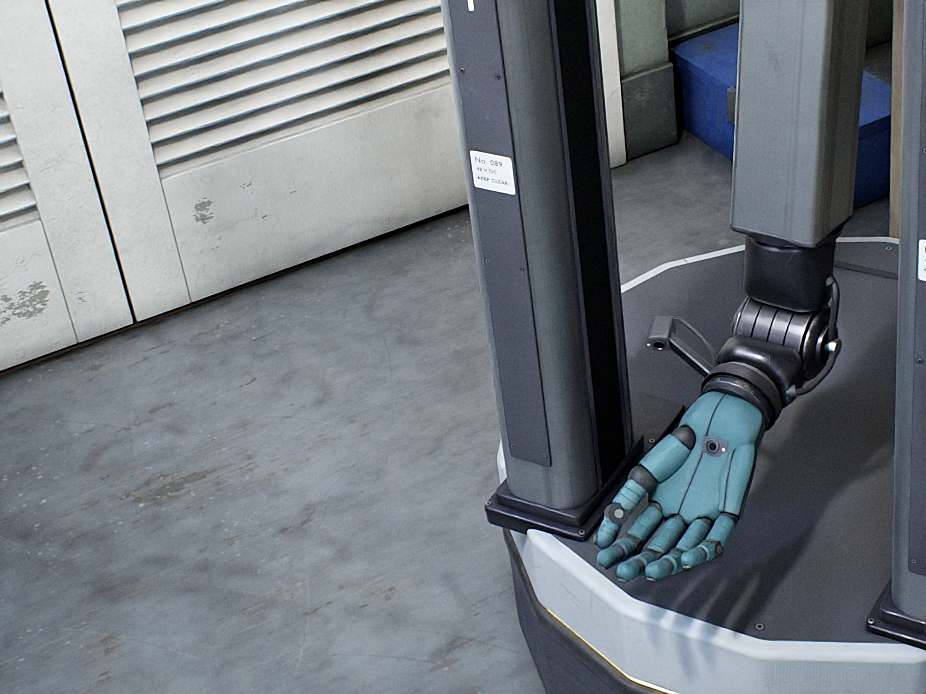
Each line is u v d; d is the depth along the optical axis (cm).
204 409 212.9
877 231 230.3
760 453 156.2
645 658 143.7
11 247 214.8
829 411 160.1
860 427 157.8
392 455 201.7
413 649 175.6
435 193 240.9
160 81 215.1
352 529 191.7
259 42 220.0
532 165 130.9
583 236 138.6
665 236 234.6
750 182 137.8
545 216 133.6
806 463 154.4
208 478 201.7
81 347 226.8
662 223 237.4
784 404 141.9
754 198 138.1
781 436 157.9
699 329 172.8
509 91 127.5
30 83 206.2
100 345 226.8
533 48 125.9
